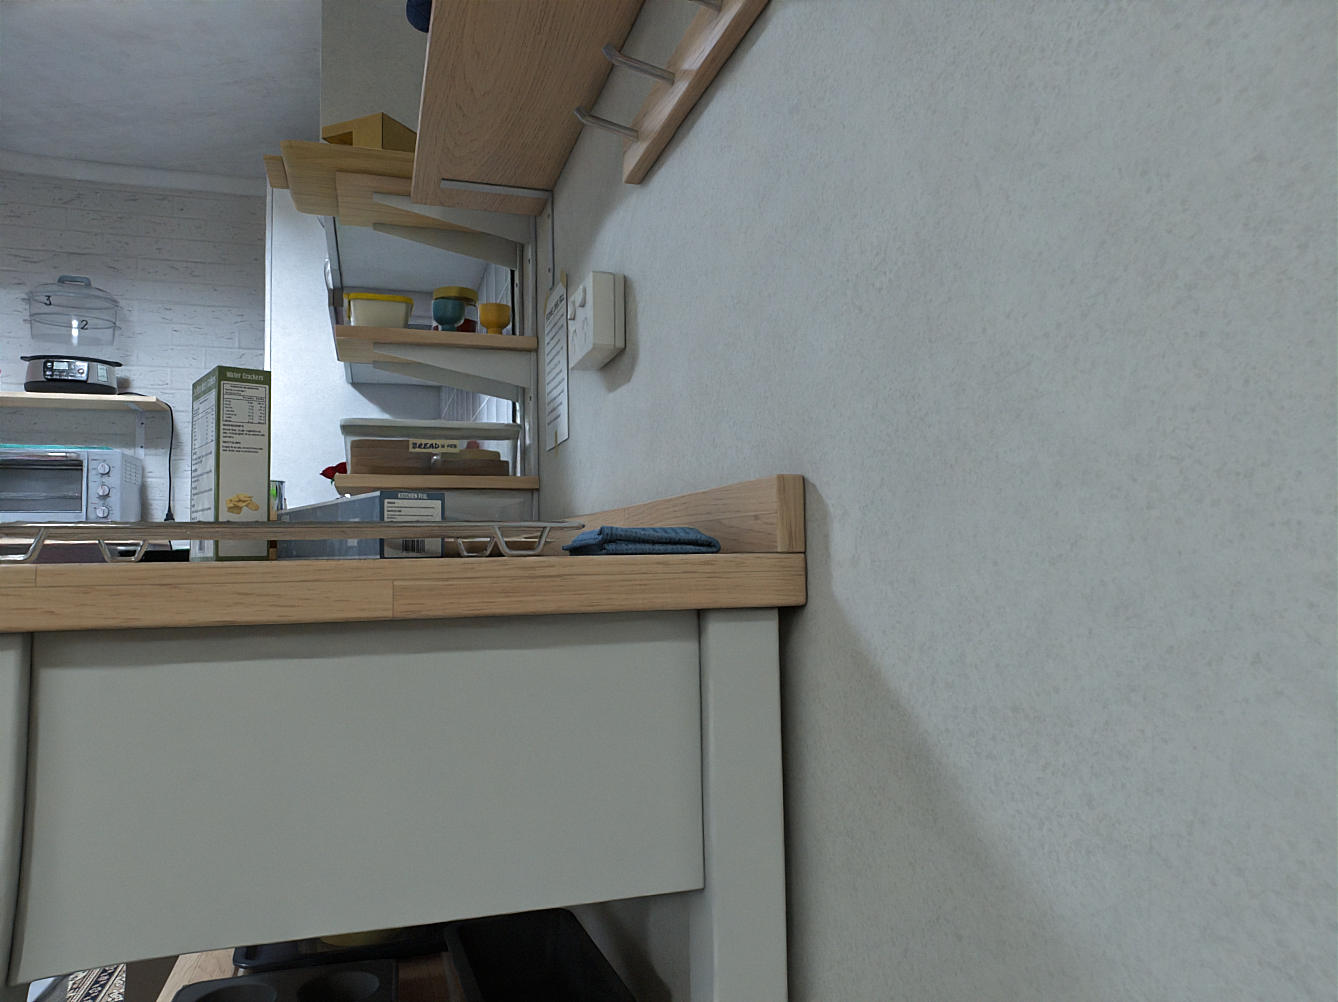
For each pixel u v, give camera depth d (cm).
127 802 43.4
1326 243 24.0
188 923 43.8
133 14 256.5
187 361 358.8
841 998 48.4
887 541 44.2
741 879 50.9
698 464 69.8
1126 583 30.2
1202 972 27.5
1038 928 34.1
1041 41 34.1
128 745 43.5
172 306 358.4
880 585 44.7
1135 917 29.8
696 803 51.7
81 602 41.2
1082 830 32.0
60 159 345.4
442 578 46.0
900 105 43.3
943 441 39.9
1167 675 28.6
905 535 42.7
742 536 56.4
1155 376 29.1
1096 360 31.5
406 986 88.4
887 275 44.3
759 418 58.8
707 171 68.2
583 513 108.1
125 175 353.6
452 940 83.4
